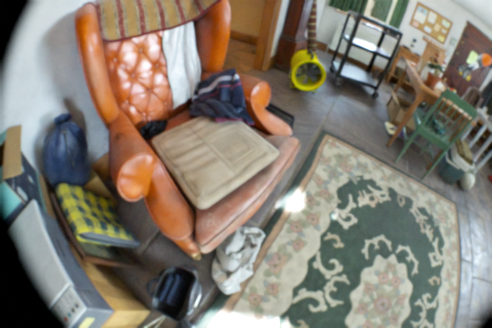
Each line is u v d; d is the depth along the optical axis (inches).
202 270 31.48
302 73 84.09
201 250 20.85
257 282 31.66
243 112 36.92
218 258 33.30
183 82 35.88
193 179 24.34
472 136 106.63
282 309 28.14
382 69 136.35
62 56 18.36
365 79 102.62
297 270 34.72
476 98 58.30
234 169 26.80
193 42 33.39
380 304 29.20
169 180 23.08
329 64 129.43
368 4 122.16
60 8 13.20
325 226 43.40
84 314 6.79
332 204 48.35
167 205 21.84
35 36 11.14
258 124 37.36
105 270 21.24
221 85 34.74
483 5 45.99
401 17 104.59
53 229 12.61
